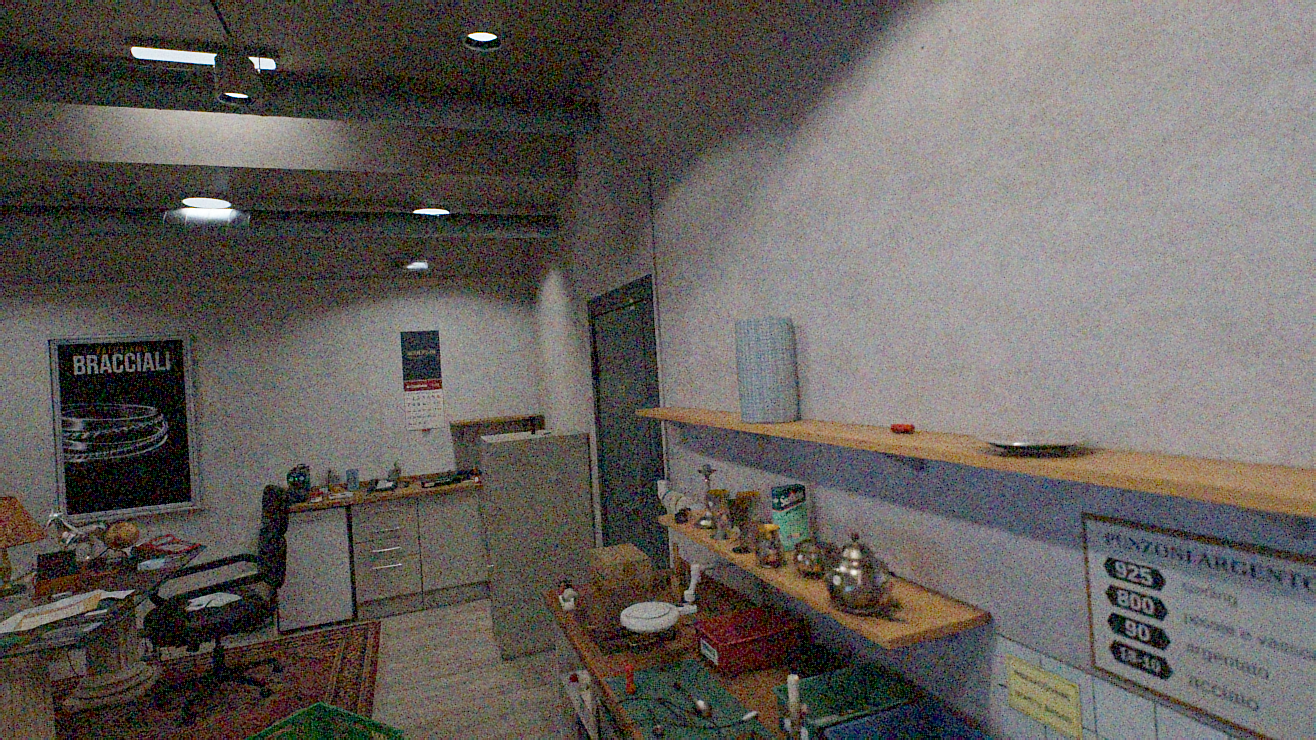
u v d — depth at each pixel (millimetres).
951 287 1382
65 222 3704
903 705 1471
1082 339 1122
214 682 3668
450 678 3784
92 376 4672
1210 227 937
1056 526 1188
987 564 1336
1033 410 1218
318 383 5181
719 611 2315
